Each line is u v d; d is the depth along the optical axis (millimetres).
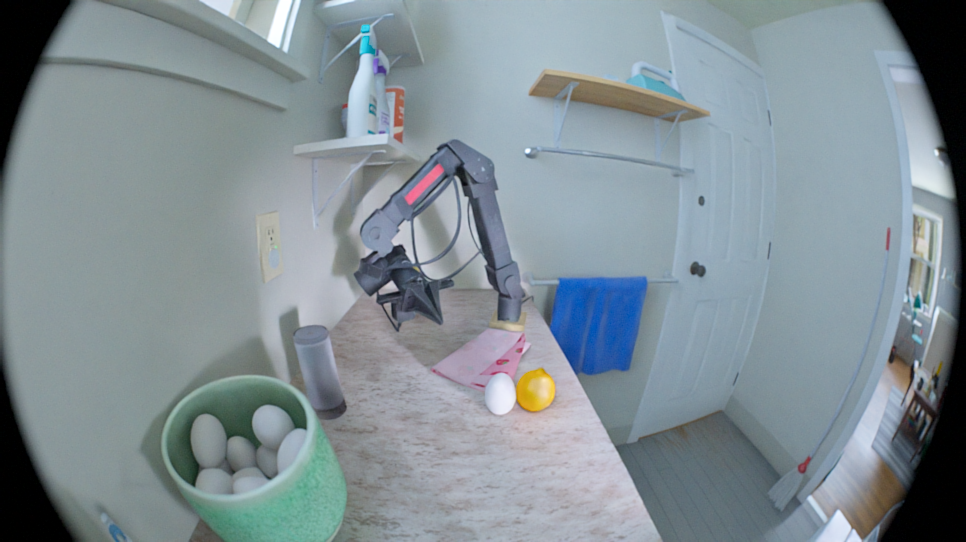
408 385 529
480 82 912
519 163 989
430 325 782
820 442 435
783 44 570
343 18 490
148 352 164
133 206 144
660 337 1176
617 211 1041
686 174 995
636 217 1049
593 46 878
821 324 690
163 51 109
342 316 812
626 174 1008
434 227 1030
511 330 759
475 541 234
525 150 976
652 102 785
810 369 717
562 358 624
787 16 404
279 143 448
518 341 680
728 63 863
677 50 853
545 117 951
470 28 853
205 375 261
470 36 863
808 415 639
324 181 673
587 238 1061
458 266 1067
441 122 943
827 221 651
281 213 487
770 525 425
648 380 1235
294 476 167
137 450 99
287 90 415
